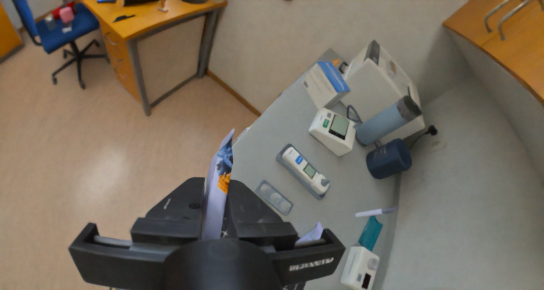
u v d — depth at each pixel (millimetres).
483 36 252
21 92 604
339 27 794
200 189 131
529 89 124
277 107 527
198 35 1057
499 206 269
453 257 314
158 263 61
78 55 851
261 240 88
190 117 1313
